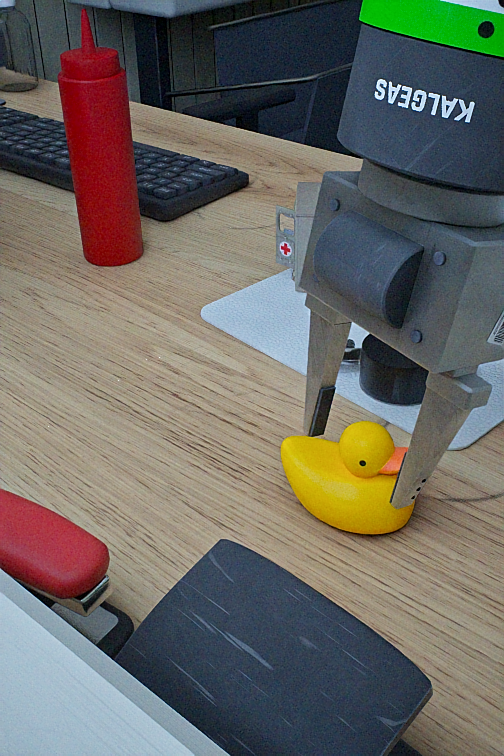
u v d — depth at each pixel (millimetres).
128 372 597
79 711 131
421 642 396
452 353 374
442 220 362
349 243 383
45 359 613
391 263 365
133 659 328
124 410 558
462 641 396
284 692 301
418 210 362
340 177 406
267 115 2188
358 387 573
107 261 737
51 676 136
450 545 449
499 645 394
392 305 373
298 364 598
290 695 300
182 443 527
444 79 325
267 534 458
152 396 571
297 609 323
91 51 659
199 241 784
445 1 313
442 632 401
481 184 340
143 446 525
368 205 391
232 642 319
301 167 950
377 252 372
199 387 579
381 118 345
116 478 499
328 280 398
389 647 305
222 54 2008
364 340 566
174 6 1879
